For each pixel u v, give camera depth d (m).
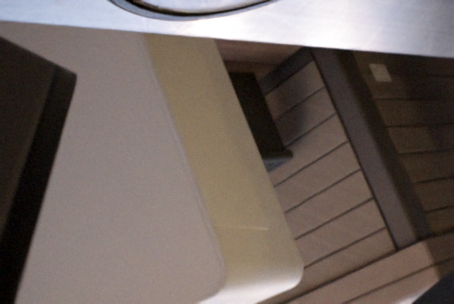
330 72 2.681
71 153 1.362
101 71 1.354
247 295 1.382
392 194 2.536
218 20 0.261
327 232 2.731
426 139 2.797
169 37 1.435
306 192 2.787
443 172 2.770
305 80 2.760
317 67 2.726
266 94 2.908
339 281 2.670
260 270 1.341
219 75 1.613
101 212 1.323
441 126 2.919
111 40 1.352
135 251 1.287
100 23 0.234
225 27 0.268
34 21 0.219
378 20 0.313
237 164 1.455
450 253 2.497
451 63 3.232
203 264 1.233
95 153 1.341
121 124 1.325
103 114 1.343
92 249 1.322
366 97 2.653
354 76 2.664
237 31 0.274
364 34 0.322
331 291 2.697
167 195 1.273
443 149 2.856
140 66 1.322
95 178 1.335
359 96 2.626
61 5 0.216
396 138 2.661
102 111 1.344
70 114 1.372
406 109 2.800
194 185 1.254
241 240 1.316
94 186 1.334
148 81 1.312
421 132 2.796
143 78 1.317
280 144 2.741
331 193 2.709
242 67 2.748
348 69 2.658
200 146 1.330
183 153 1.269
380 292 2.555
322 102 2.713
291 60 2.804
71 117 1.370
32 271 1.369
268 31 0.284
